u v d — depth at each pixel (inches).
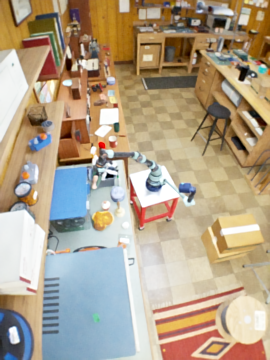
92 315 26.73
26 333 19.01
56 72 51.00
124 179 65.80
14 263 19.22
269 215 90.11
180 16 161.56
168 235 84.69
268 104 82.12
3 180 34.40
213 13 149.23
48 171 34.38
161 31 152.23
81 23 128.38
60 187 52.09
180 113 139.32
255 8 156.68
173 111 140.74
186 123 132.30
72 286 29.11
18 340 17.36
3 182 32.86
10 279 18.23
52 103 47.71
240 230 66.49
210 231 75.12
